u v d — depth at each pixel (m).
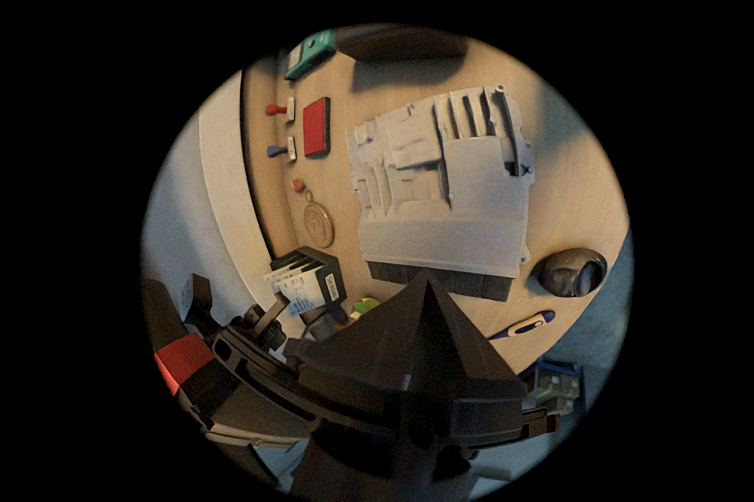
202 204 0.182
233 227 0.237
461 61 0.060
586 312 0.585
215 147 0.137
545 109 0.050
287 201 0.353
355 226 0.261
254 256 0.299
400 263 0.189
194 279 0.091
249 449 0.244
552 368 0.780
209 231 0.215
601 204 0.056
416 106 0.111
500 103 0.065
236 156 0.184
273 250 0.362
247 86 0.114
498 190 0.100
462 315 0.059
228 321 0.291
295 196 0.321
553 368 0.775
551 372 0.772
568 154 0.061
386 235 0.183
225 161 0.169
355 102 0.141
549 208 0.099
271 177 0.290
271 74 0.133
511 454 0.506
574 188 0.072
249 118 0.171
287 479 0.399
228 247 0.238
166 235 0.121
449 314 0.058
